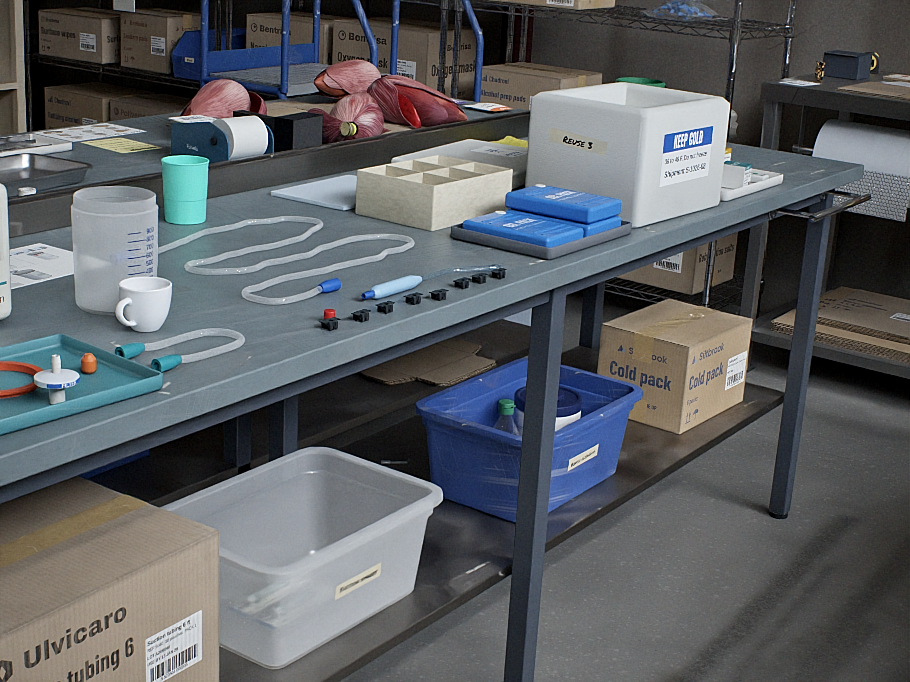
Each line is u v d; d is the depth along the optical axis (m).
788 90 4.088
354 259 2.084
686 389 2.997
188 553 1.790
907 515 3.415
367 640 2.132
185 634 1.820
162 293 1.683
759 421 3.986
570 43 5.291
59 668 1.637
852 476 3.634
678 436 3.015
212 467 2.721
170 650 1.802
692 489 3.500
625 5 5.121
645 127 2.325
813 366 4.491
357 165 2.728
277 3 6.100
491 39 5.494
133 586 1.716
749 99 4.919
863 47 4.640
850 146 4.055
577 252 2.199
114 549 1.764
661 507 3.387
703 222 2.485
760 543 3.224
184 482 2.647
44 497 1.897
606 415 2.624
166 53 5.727
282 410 2.625
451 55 5.083
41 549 1.749
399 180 2.295
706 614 2.888
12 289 1.843
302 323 1.771
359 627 2.168
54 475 1.460
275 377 1.626
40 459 1.364
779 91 4.105
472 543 2.469
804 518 3.368
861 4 4.611
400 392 3.181
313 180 2.613
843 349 4.213
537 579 2.383
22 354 1.588
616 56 5.189
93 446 1.418
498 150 2.767
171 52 5.742
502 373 2.818
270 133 2.677
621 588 2.978
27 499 1.888
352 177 2.619
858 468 3.689
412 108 3.204
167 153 2.789
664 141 2.379
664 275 4.620
